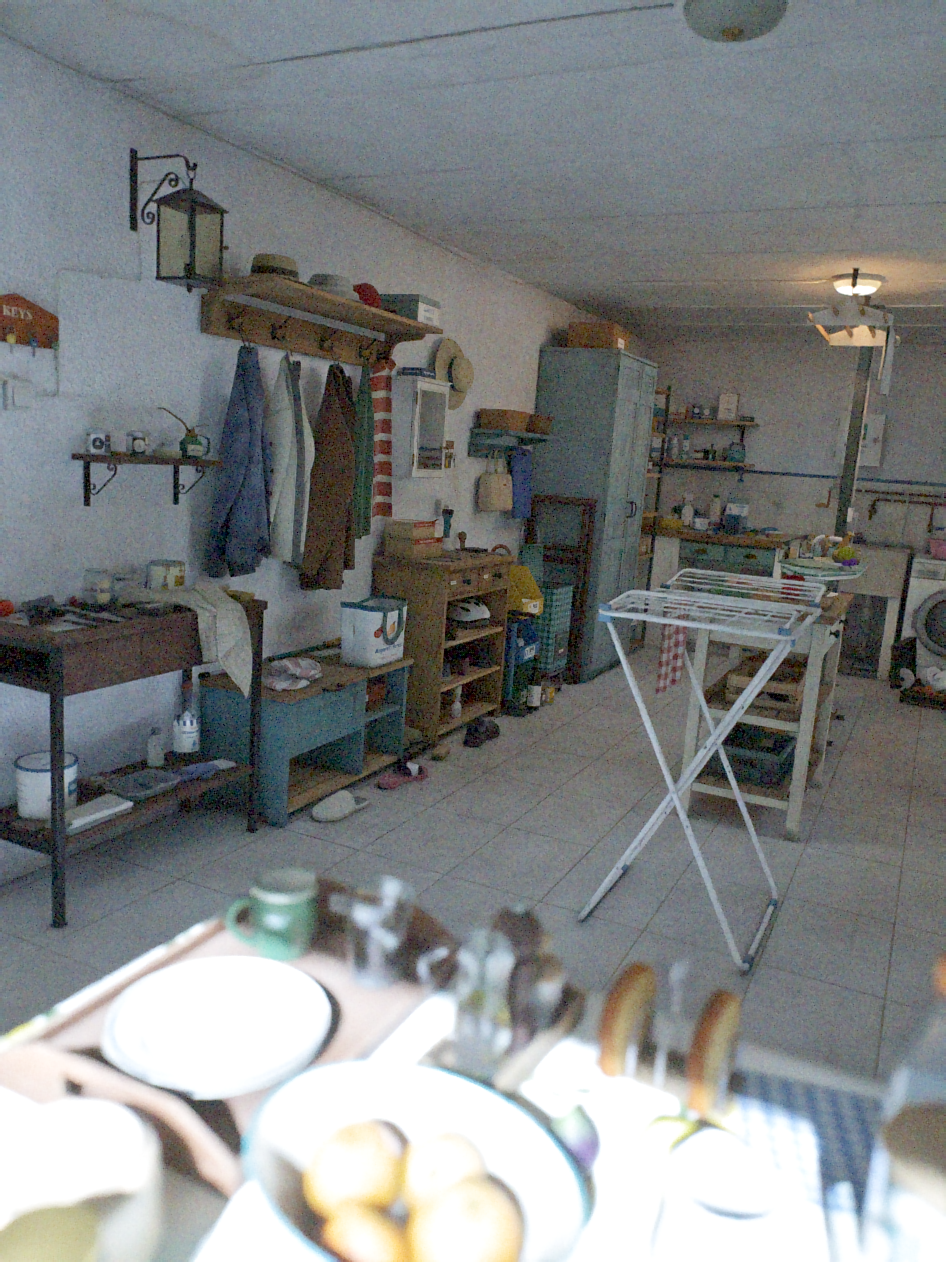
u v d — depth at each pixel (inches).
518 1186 28.33
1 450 103.47
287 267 127.48
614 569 239.71
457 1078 33.66
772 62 91.74
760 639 140.53
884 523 278.21
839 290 187.60
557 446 229.44
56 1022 35.61
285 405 137.33
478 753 173.29
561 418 228.05
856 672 266.69
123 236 113.89
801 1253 28.59
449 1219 25.11
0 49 96.81
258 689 127.72
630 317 256.64
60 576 112.82
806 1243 28.98
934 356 267.27
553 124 113.77
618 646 103.20
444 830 136.77
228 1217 28.41
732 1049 36.39
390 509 169.58
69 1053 34.88
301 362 147.76
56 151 104.22
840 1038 92.66
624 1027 35.60
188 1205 28.74
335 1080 30.68
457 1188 26.01
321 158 133.83
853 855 138.36
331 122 118.65
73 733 118.03
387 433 167.53
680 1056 37.26
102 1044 35.53
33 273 103.85
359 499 163.48
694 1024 40.03
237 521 131.06
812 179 127.47
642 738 190.41
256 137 126.60
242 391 129.21
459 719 184.24
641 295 222.57
